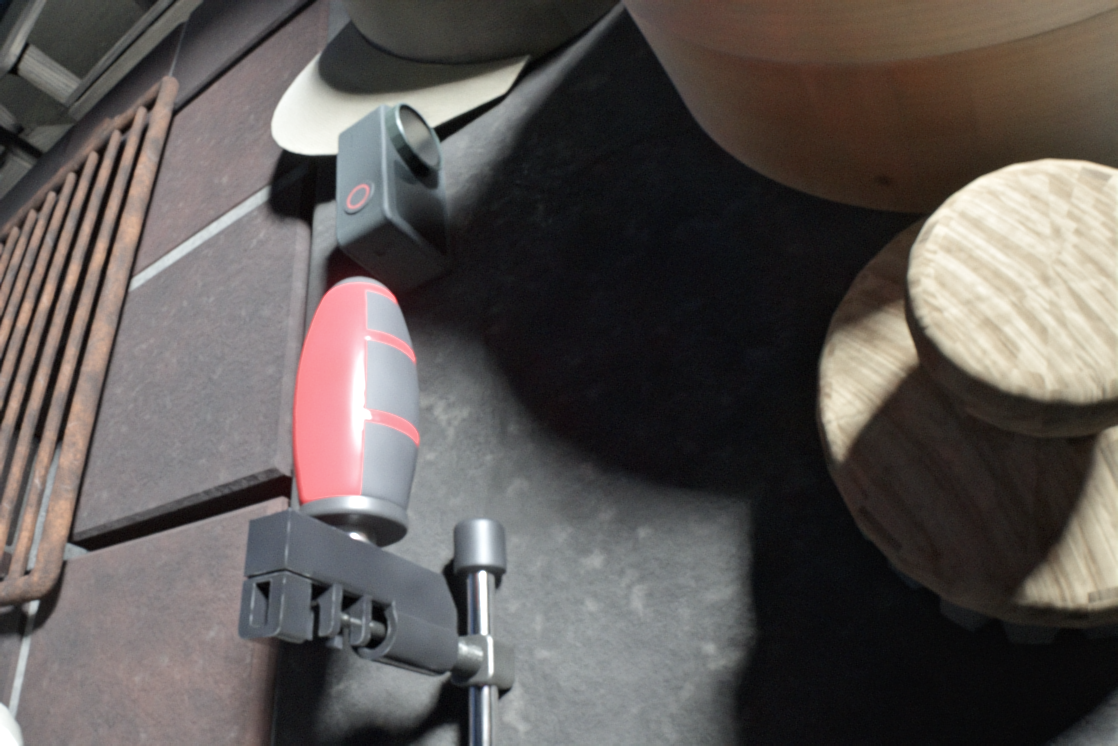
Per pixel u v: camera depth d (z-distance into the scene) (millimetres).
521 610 213
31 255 713
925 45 126
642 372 218
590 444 221
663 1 172
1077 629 111
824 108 160
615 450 214
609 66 283
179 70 701
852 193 182
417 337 298
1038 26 109
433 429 271
